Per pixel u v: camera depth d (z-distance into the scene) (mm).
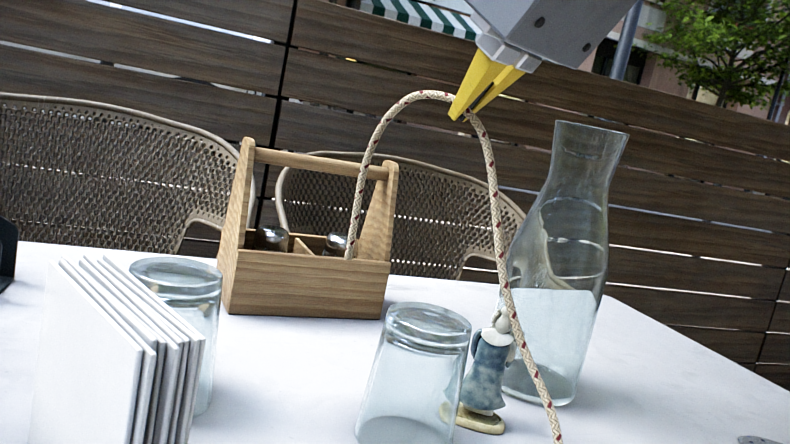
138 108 1441
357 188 442
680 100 1987
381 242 710
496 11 323
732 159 2125
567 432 532
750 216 2217
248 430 435
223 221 1237
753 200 2203
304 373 539
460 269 1491
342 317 686
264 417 456
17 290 583
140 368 266
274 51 1517
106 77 1403
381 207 720
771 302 2362
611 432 550
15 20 1318
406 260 1461
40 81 1360
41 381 348
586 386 642
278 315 654
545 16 328
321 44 1552
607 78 1871
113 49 1394
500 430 503
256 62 1508
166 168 1280
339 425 467
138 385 268
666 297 2165
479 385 506
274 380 515
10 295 570
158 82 1443
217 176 1275
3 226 592
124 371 272
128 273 342
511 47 357
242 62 1497
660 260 2115
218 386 486
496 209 385
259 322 629
